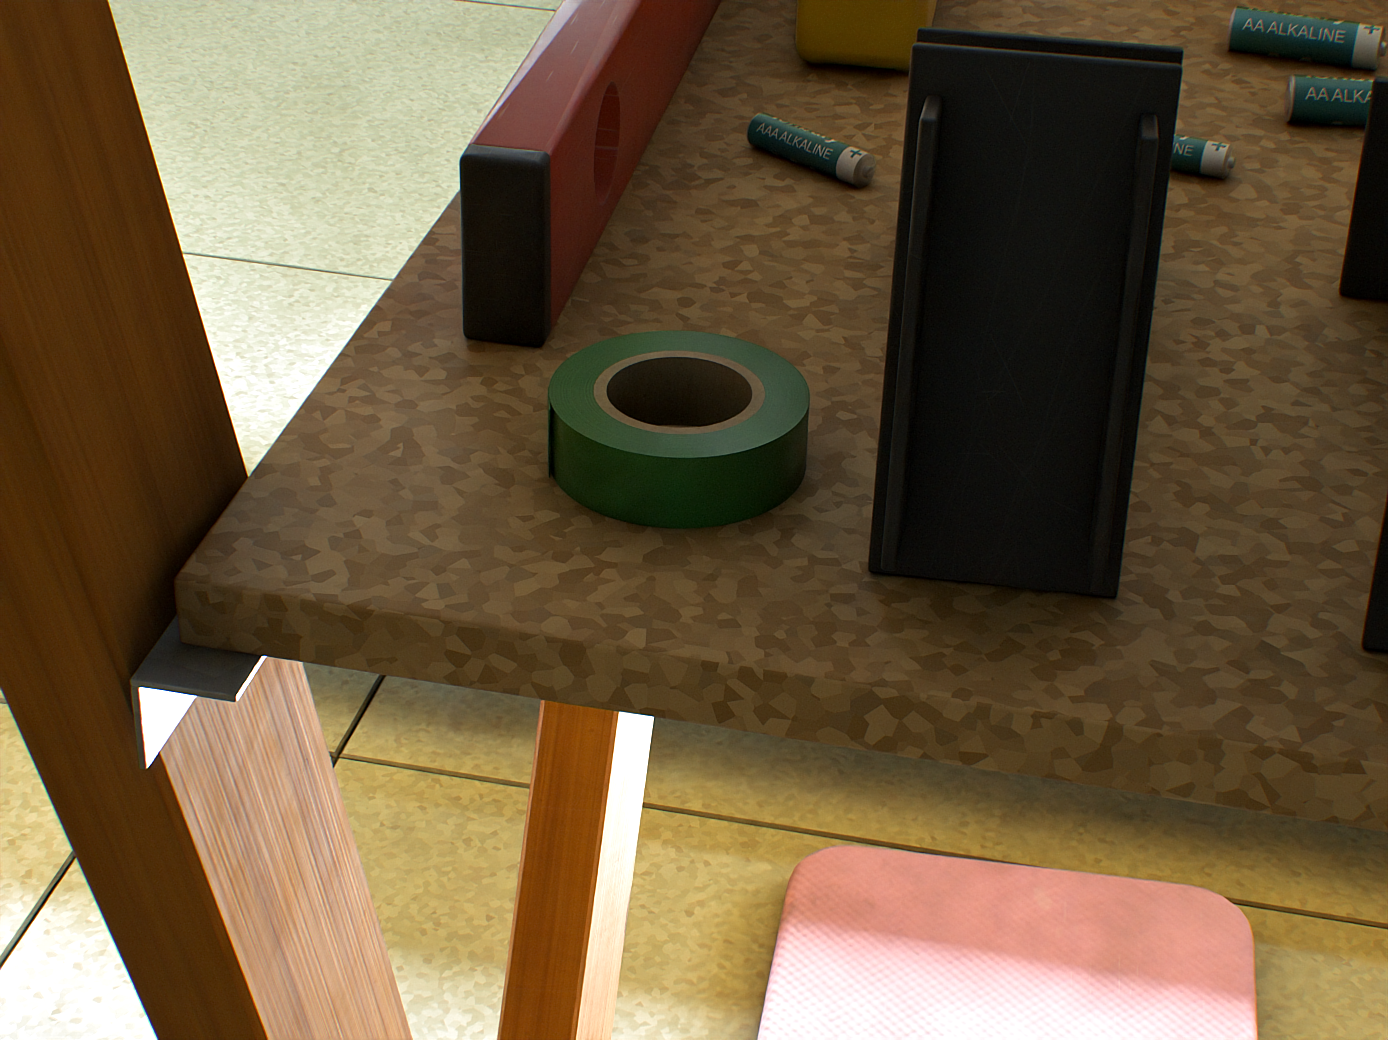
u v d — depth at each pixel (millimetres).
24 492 533
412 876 1458
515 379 667
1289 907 1456
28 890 1439
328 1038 775
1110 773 555
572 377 629
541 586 586
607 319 696
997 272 563
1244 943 1388
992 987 1352
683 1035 1356
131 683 583
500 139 666
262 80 2412
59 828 1485
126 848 645
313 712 717
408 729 1573
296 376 1939
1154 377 677
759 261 728
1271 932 1438
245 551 595
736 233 743
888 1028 1324
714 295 710
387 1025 838
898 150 795
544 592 584
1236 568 600
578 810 1142
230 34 2505
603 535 605
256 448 1849
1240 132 813
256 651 590
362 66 2447
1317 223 759
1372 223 709
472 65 2457
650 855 1479
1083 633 576
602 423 610
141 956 691
